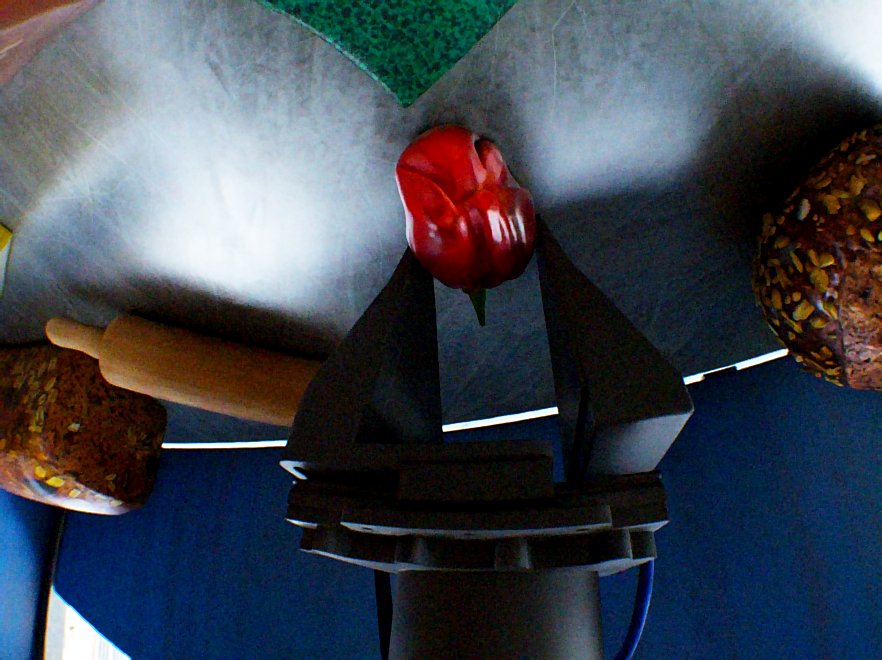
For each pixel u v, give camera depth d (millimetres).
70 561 312
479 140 88
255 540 282
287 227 120
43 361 151
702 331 199
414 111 90
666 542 198
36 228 95
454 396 251
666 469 227
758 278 119
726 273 153
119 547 310
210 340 161
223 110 81
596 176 110
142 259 122
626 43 73
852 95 69
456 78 83
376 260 138
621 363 68
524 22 70
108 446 178
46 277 120
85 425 161
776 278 102
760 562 162
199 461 359
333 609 230
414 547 59
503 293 159
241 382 157
